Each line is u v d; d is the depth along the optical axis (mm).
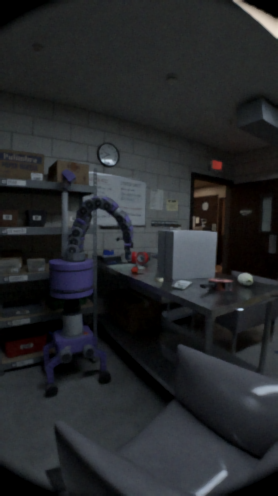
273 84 1828
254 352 2285
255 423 725
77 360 2121
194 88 2017
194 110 2451
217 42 1404
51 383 1629
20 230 1811
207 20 1207
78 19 1212
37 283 2358
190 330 2821
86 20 1227
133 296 2360
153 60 1646
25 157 1846
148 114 2589
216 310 1109
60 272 1634
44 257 2376
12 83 1876
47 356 1880
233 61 1592
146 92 2120
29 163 1870
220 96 2126
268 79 1766
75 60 1632
